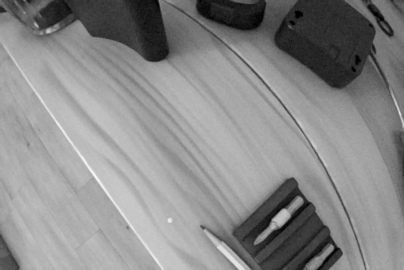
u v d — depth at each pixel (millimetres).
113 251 970
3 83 854
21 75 832
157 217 156
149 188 152
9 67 824
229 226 149
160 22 87
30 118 886
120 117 143
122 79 135
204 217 151
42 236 1015
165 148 144
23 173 958
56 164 921
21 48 135
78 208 951
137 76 133
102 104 142
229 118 132
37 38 131
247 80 122
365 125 109
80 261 1008
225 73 123
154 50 113
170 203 152
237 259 147
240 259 148
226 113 131
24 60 138
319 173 129
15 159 948
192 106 134
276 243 138
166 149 144
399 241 122
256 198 142
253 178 139
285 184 129
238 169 140
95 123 147
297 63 109
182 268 161
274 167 135
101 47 129
